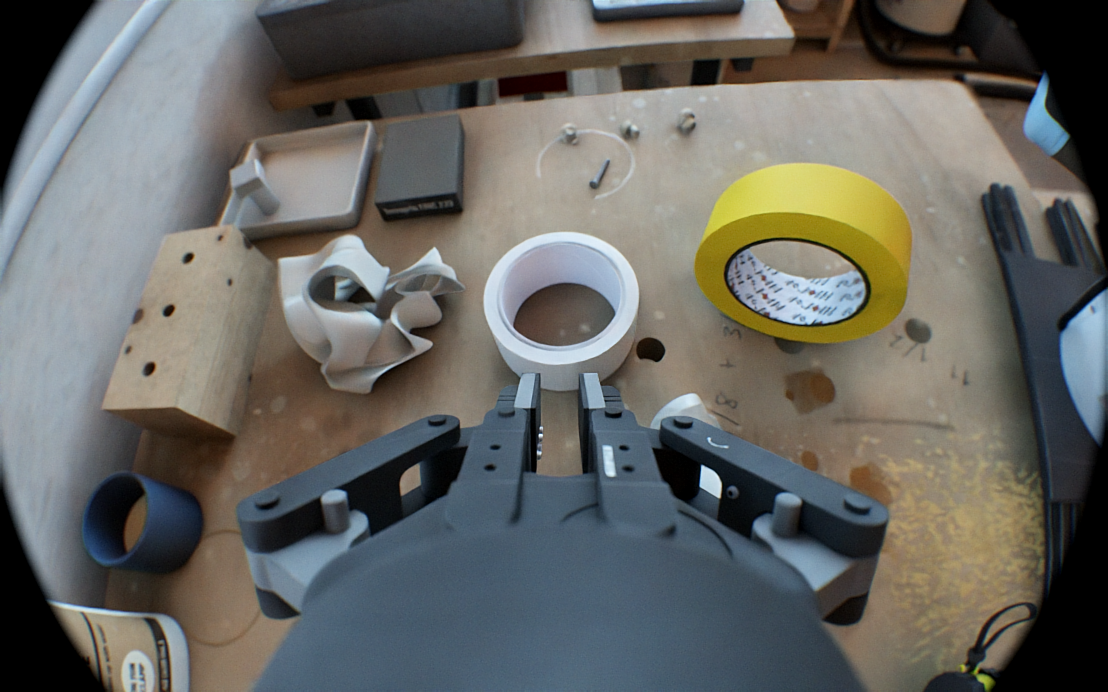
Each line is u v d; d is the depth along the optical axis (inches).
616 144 17.09
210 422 12.32
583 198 16.08
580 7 21.53
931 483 10.96
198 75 17.81
